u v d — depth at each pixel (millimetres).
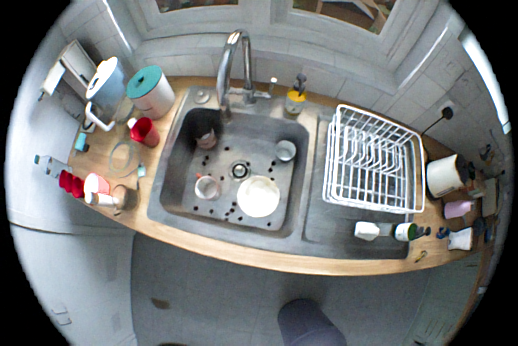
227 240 549
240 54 565
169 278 1318
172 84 688
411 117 602
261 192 750
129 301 1191
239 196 702
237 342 1178
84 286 651
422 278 1273
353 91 605
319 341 662
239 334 1204
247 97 606
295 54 516
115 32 394
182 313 1238
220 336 1191
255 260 539
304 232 562
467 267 664
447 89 354
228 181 768
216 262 1370
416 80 417
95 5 207
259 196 746
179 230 556
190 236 552
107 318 783
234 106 656
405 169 617
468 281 550
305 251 543
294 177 738
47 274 322
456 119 444
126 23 404
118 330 857
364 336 1149
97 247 887
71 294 483
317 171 610
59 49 272
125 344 864
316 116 651
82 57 387
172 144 620
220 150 799
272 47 523
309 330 786
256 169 781
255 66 607
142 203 572
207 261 1370
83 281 657
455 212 464
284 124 672
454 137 550
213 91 672
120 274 1132
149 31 514
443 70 293
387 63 489
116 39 433
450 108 385
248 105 648
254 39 533
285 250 544
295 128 679
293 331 856
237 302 1289
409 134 652
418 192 591
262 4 408
